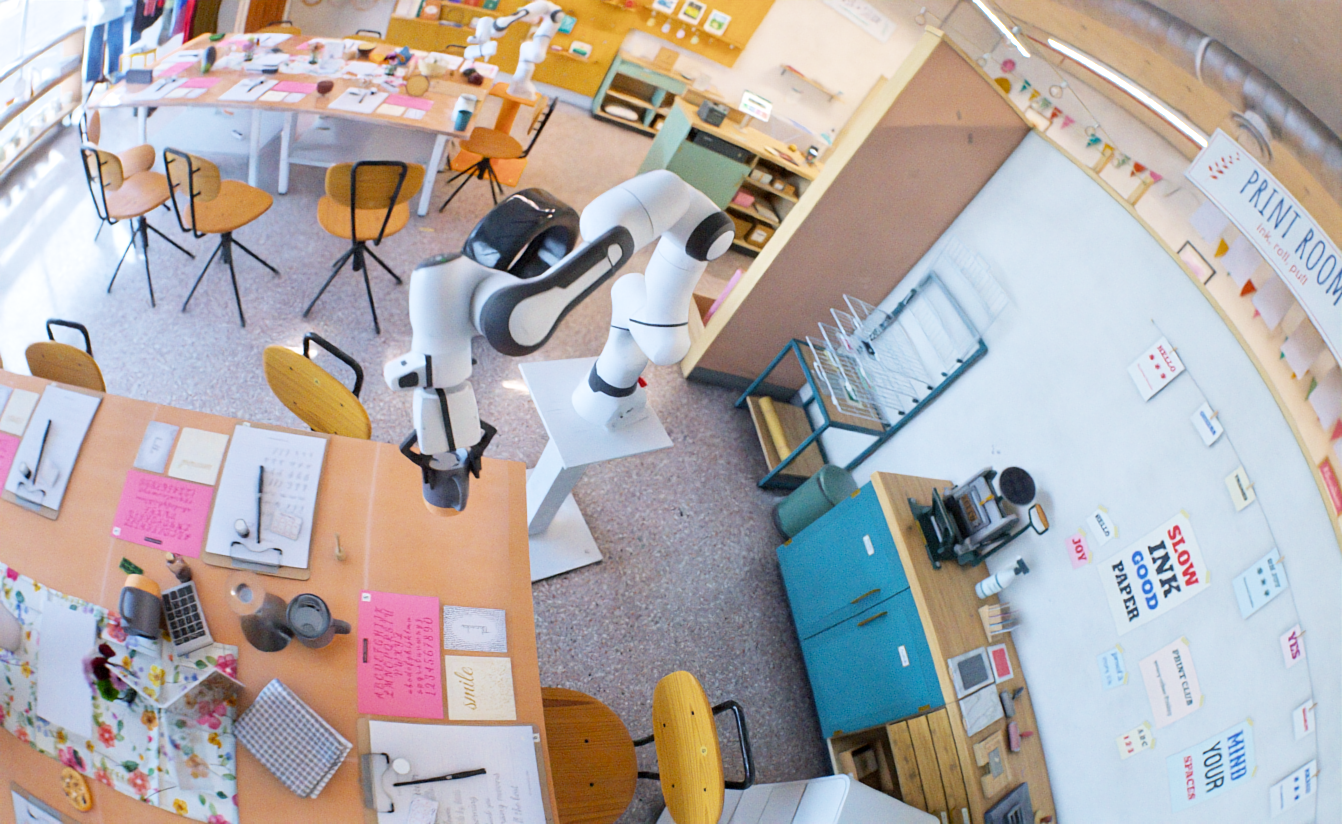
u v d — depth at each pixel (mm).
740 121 3657
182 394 1461
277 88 1692
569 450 1304
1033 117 4169
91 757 317
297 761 560
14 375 509
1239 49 746
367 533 929
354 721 700
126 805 315
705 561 2223
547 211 2091
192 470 775
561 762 1075
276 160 2454
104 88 1856
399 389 670
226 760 515
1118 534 1356
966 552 1740
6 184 954
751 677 1958
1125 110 3065
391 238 2521
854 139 1870
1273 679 587
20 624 325
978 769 1198
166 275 1649
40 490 486
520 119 4167
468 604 950
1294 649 536
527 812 734
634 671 1774
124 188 1212
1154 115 2529
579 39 4308
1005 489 1612
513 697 873
